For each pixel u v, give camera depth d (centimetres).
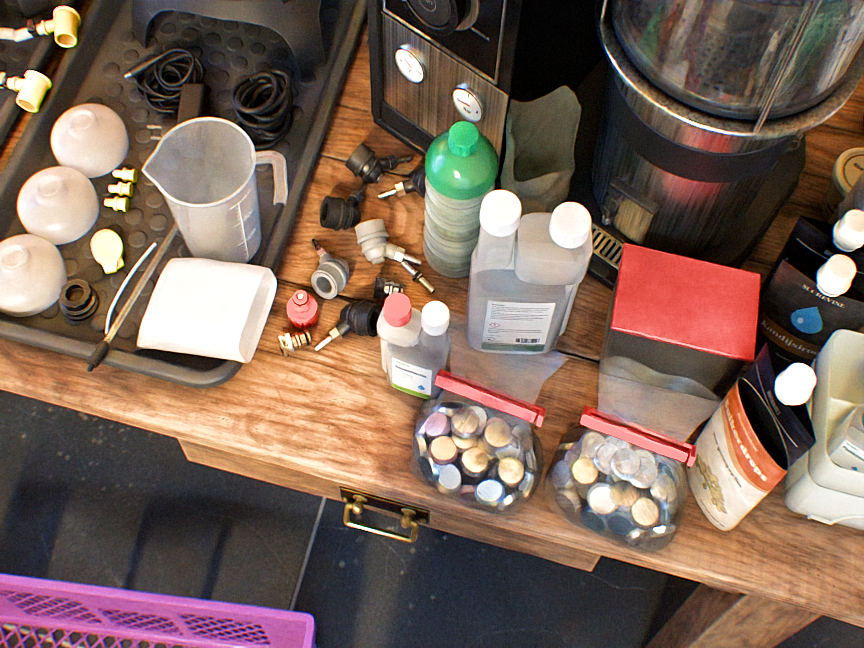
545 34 100.3
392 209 116.9
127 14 129.2
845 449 90.3
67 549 175.0
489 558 176.5
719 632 122.9
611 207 103.1
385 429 104.2
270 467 107.9
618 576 175.8
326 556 175.8
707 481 97.9
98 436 184.8
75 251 112.6
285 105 116.0
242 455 107.0
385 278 112.6
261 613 146.0
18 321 108.3
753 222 111.5
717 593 122.1
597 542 99.5
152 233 114.0
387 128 120.1
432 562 175.9
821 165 121.7
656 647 154.5
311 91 124.3
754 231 110.9
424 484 101.6
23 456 182.6
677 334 97.8
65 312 107.5
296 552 176.0
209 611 147.4
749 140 90.7
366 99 124.3
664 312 98.9
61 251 112.6
